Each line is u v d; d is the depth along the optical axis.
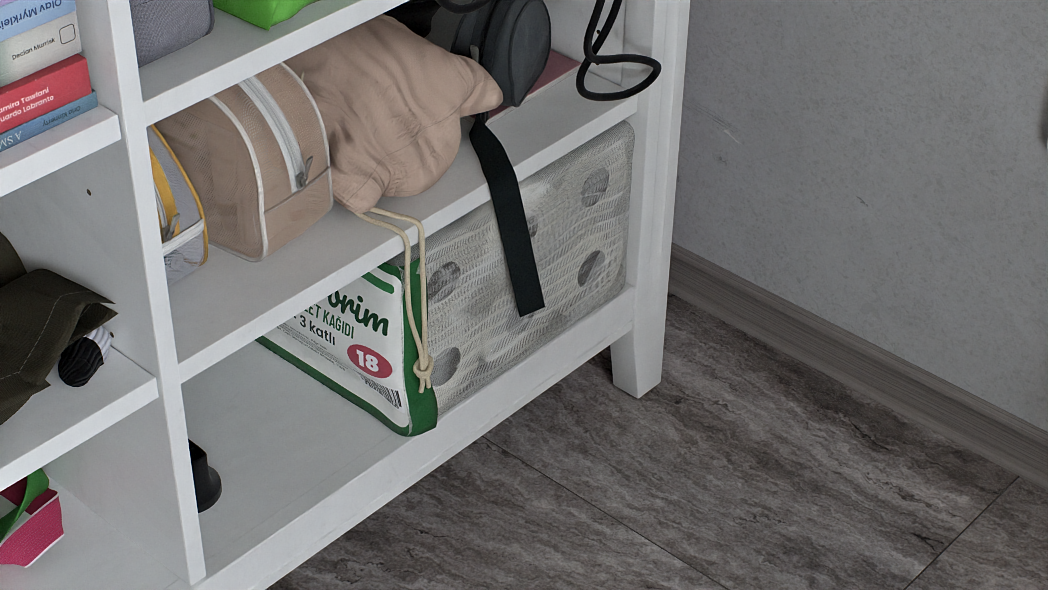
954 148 1.658
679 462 1.777
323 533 1.523
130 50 1.140
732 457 1.784
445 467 1.767
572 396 1.856
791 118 1.778
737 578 1.652
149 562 1.444
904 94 1.669
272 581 1.496
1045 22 1.532
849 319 1.848
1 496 1.502
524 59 1.573
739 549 1.682
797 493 1.744
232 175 1.365
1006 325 1.710
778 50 1.750
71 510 1.490
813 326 1.874
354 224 1.452
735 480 1.758
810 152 1.781
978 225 1.679
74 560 1.444
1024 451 1.754
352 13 1.289
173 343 1.287
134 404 1.289
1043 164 1.598
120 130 1.171
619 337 1.770
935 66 1.631
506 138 1.560
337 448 1.556
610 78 1.644
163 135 1.388
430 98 1.461
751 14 1.753
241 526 1.478
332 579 1.644
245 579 1.466
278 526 1.478
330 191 1.434
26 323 1.289
